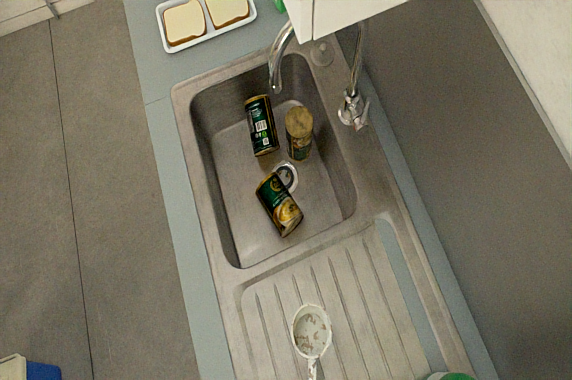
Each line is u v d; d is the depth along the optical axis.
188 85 1.014
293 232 1.065
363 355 0.808
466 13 0.581
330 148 1.035
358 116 0.906
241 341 0.814
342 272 0.863
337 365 0.803
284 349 0.814
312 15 0.420
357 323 0.828
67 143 1.984
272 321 0.832
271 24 1.076
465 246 0.773
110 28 2.211
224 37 1.064
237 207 1.090
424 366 0.800
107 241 1.819
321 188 1.104
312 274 0.859
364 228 0.893
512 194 0.592
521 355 0.686
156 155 0.955
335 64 1.029
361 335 0.820
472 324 0.821
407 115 0.864
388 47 0.863
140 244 1.812
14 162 1.954
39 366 1.508
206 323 0.829
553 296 0.565
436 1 0.645
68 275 1.772
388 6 0.450
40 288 1.755
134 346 1.672
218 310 0.837
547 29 0.463
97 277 1.767
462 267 0.809
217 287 0.848
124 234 1.829
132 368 1.644
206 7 1.087
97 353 1.665
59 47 2.174
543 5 0.460
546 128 0.493
